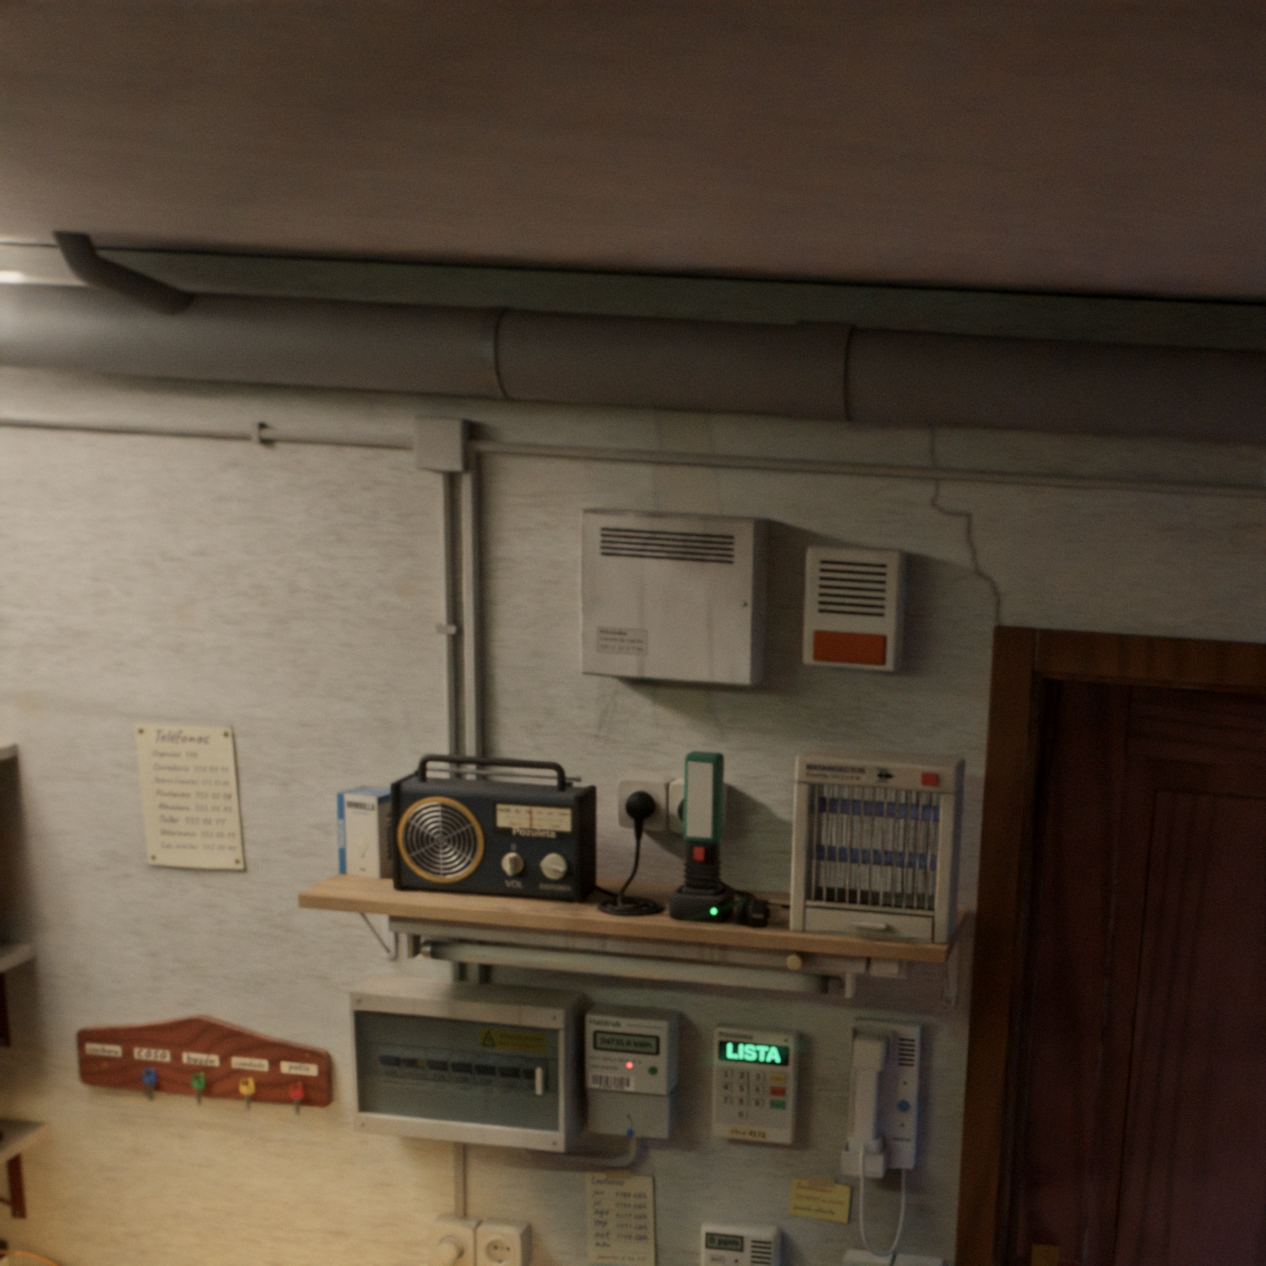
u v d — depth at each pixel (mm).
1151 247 1793
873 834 2486
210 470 2678
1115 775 2796
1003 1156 2820
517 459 2619
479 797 2581
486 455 2623
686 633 2579
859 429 2550
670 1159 2890
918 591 2601
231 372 2520
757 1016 2807
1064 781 2808
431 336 2452
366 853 2686
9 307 2512
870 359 2392
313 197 1773
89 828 2857
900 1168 2846
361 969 2866
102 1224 3049
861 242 1912
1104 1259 3030
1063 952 2882
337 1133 2950
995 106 1046
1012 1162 2940
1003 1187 2834
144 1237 3046
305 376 2508
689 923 2550
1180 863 2826
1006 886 2690
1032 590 2581
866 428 2548
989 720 2627
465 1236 2919
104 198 1908
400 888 2626
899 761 2470
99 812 2847
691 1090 2854
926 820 2515
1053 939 2878
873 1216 2874
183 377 2558
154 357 2514
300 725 2768
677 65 977
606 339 2427
